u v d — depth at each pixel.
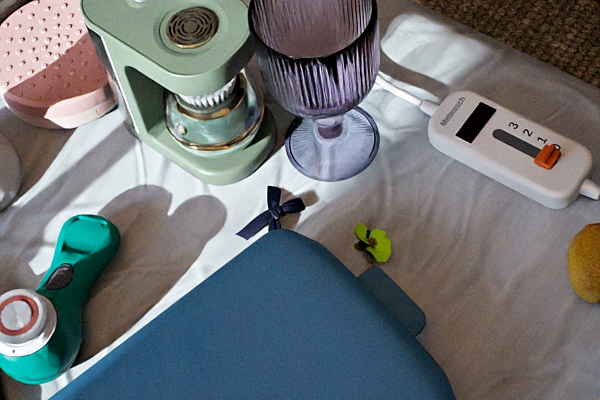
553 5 1.755
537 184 0.943
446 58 1.038
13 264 0.982
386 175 0.987
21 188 1.017
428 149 0.995
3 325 0.877
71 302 0.925
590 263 0.885
